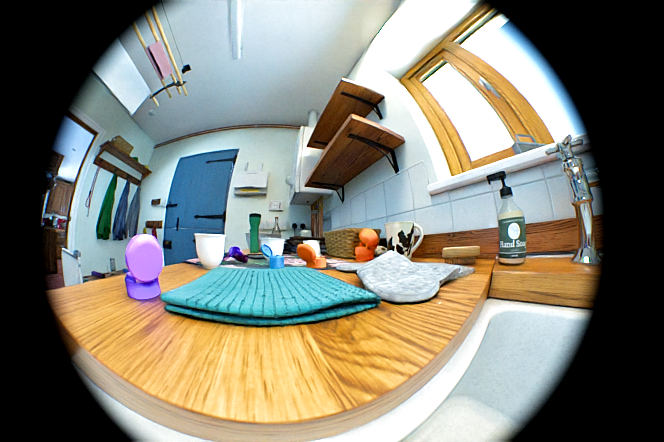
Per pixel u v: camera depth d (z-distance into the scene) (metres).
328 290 0.124
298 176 1.070
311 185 0.975
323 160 0.650
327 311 0.088
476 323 0.059
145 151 0.641
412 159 0.419
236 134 1.368
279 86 0.879
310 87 0.946
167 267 0.131
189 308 0.052
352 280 0.195
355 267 0.262
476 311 0.054
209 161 1.251
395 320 0.073
